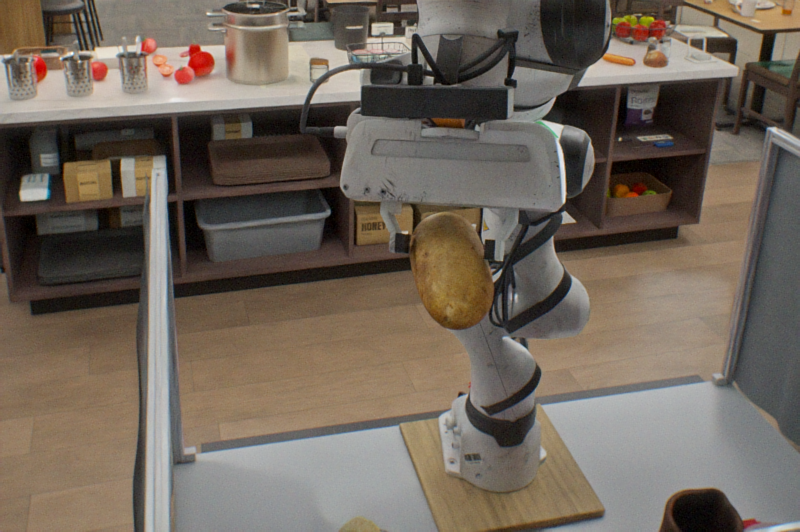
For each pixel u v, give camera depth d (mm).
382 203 803
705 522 1327
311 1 8672
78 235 3647
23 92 3108
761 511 1515
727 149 5232
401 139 800
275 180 3434
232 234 3514
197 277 3452
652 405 1775
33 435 2754
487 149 779
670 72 3684
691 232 4198
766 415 2946
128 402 2916
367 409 2917
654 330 3405
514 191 763
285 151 3639
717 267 3885
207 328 3331
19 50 3523
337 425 1696
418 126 798
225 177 3374
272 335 3300
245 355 3178
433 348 3251
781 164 1665
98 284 3368
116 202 3265
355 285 3655
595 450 1647
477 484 1528
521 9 851
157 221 1238
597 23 843
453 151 788
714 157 5107
